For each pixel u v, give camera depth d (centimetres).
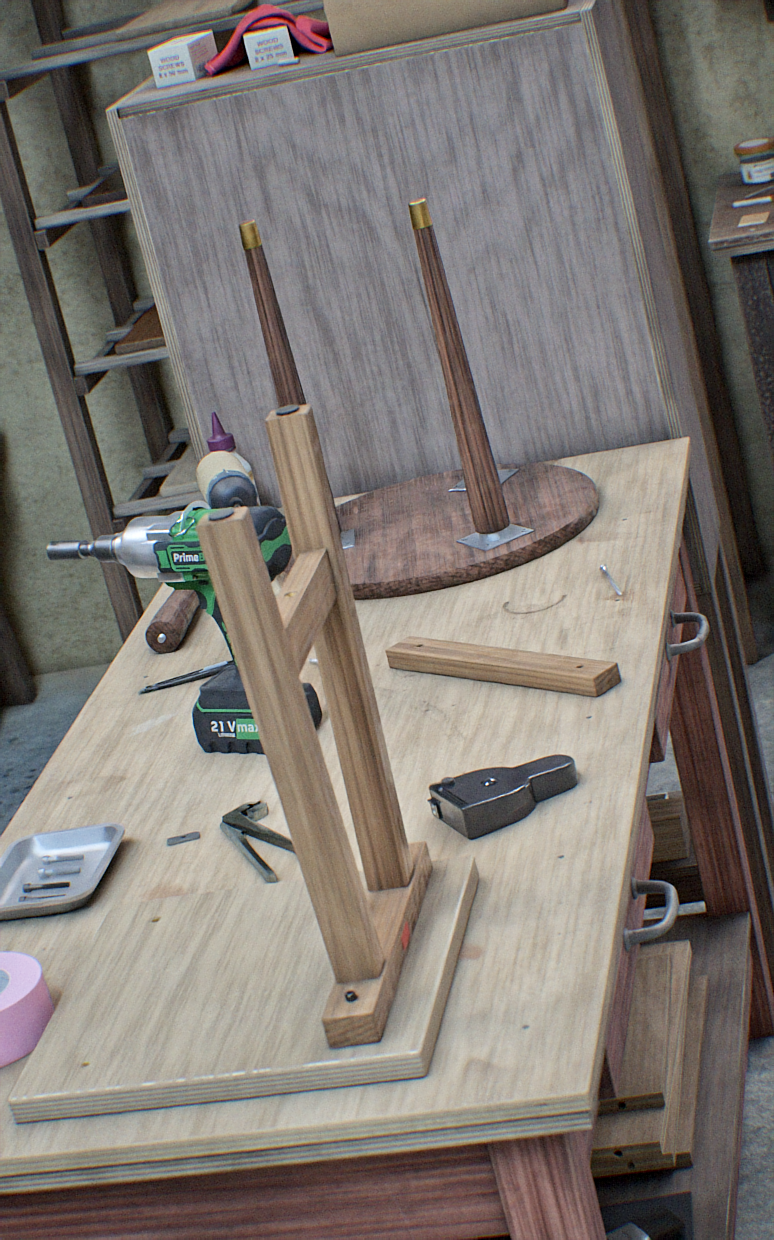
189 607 313.4
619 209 331.2
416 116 330.8
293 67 332.7
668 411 340.0
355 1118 197.6
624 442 342.7
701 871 352.3
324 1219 206.4
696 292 511.3
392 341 342.5
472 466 307.5
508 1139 196.4
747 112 505.1
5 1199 210.6
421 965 213.4
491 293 338.0
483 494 308.4
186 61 342.9
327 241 338.8
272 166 336.2
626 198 330.4
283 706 196.1
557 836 236.1
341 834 202.4
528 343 339.7
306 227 338.6
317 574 210.8
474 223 334.9
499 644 284.8
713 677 353.3
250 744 271.6
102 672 567.1
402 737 266.6
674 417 340.2
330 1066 201.8
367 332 342.6
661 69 498.2
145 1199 208.4
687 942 336.8
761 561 531.8
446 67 327.8
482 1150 201.6
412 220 298.8
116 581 501.6
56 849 258.3
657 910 404.2
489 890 229.0
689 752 346.1
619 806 238.9
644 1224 285.2
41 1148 204.1
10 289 542.7
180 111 335.3
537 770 244.1
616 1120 300.3
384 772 219.3
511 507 321.4
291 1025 208.9
